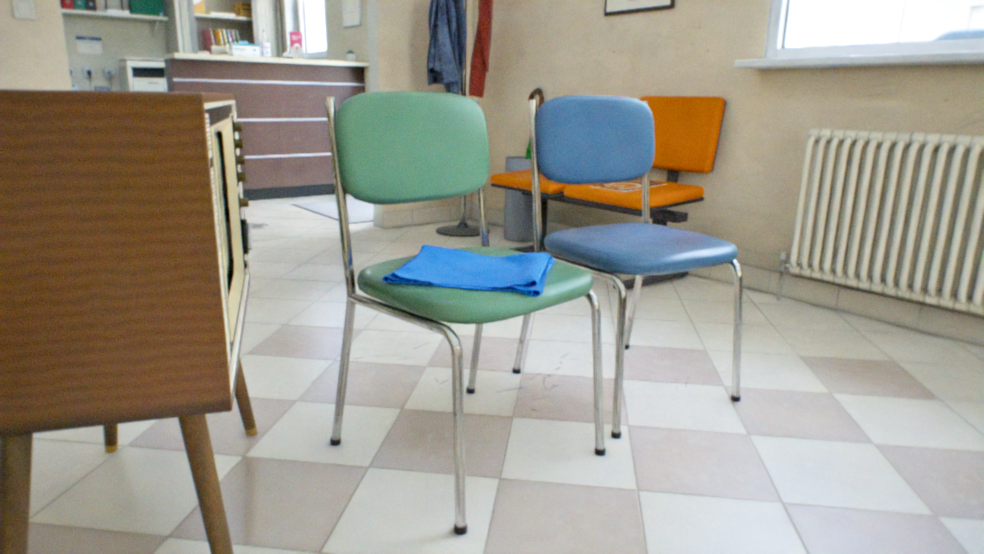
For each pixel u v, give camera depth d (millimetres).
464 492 1278
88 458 1538
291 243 3799
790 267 2759
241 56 4861
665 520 1343
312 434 1662
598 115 1902
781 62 2599
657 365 2129
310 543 1258
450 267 1467
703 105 2984
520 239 3931
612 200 2867
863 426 1748
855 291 2657
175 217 856
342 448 1599
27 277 824
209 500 1015
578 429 1708
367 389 1922
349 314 1482
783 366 2137
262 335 2340
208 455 1013
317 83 5353
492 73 4259
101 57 6277
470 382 1889
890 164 2445
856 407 1856
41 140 792
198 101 830
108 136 811
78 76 6200
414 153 1517
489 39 3818
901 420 1784
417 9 4078
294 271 3196
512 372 2052
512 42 4065
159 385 904
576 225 3861
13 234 808
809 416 1799
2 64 2929
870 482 1490
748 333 2437
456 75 3814
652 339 2360
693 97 3030
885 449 1633
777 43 2778
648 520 1343
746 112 2922
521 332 1993
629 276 3200
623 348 1624
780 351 2265
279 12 6750
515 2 3991
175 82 4734
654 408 1831
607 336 2383
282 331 2383
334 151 1413
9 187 794
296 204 5122
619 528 1316
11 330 834
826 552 1255
